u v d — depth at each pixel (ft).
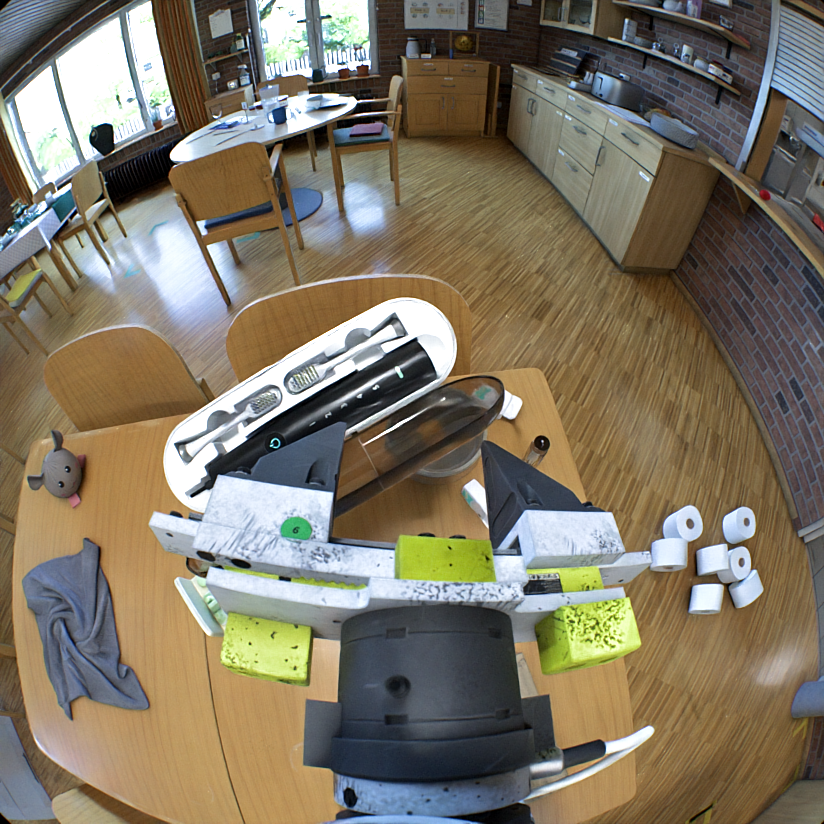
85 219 5.858
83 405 2.164
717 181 4.272
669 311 5.921
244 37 6.331
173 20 4.451
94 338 1.834
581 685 1.311
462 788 0.185
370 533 1.723
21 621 1.208
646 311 5.882
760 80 2.022
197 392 2.219
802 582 3.197
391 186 7.974
